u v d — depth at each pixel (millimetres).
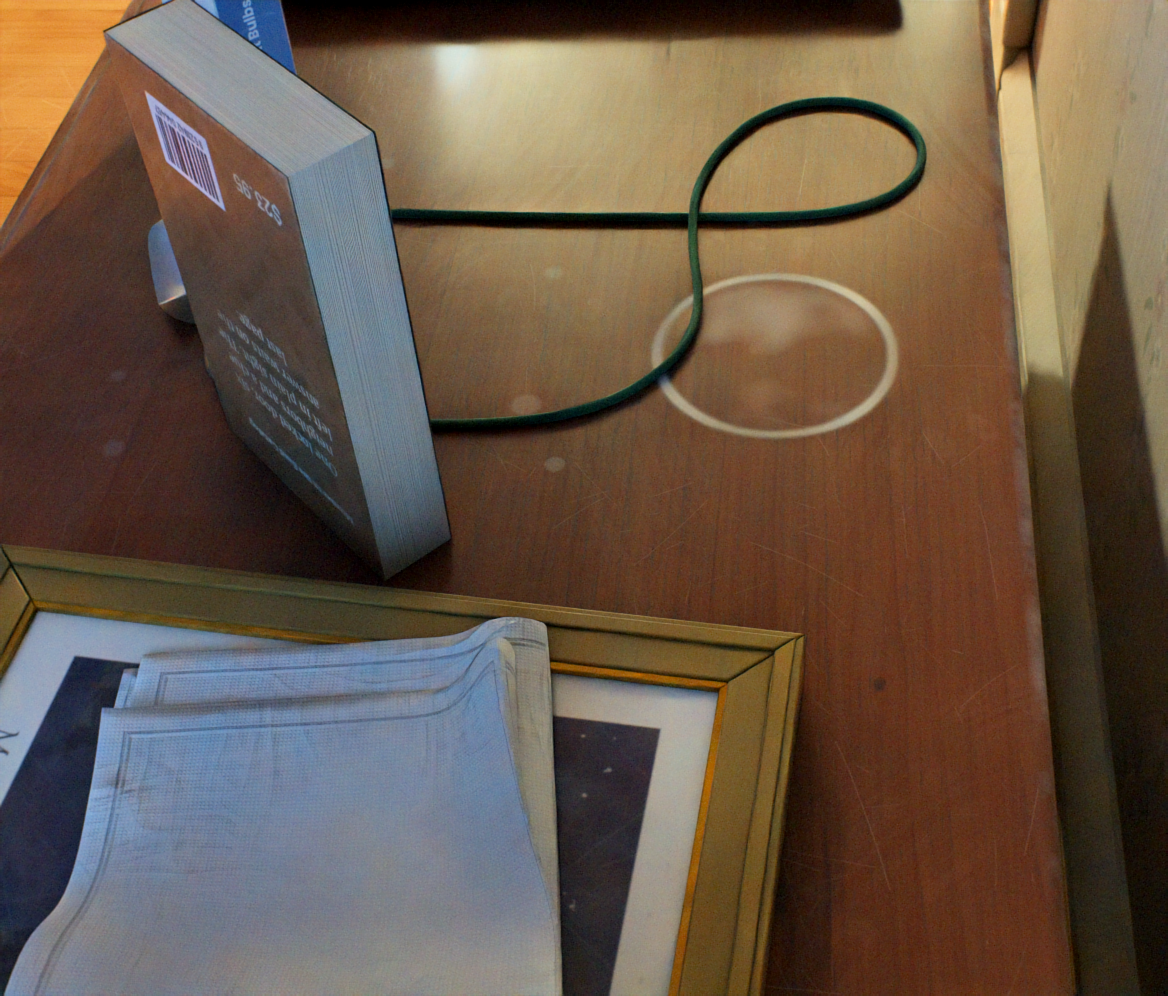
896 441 602
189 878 464
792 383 627
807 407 618
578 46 799
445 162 741
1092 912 822
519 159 739
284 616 531
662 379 633
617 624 517
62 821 488
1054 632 951
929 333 641
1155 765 761
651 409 623
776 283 668
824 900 478
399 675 512
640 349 646
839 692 528
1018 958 462
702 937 444
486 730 472
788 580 561
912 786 502
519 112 764
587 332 655
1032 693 523
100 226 727
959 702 522
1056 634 947
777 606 554
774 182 714
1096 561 933
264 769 490
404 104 775
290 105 468
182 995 424
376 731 496
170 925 449
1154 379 802
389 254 486
